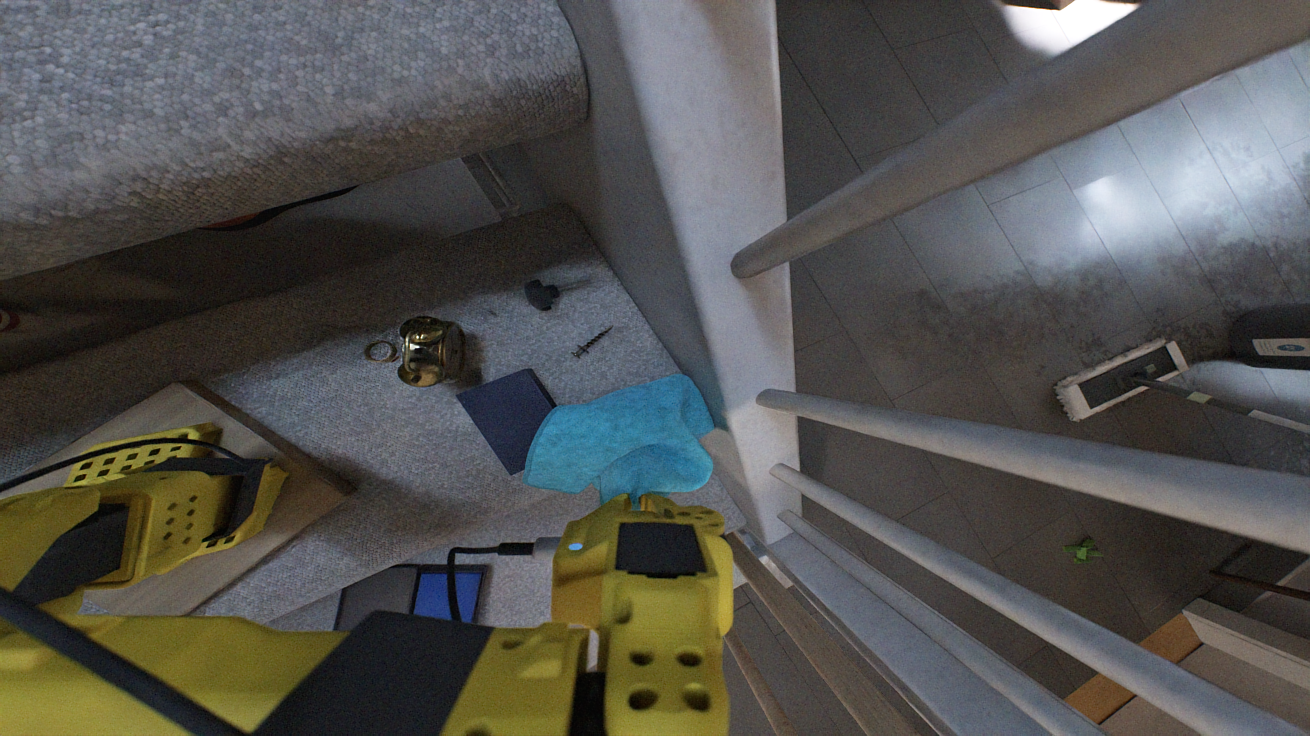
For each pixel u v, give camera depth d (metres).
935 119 1.090
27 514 0.132
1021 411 1.080
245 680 0.076
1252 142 1.316
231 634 0.085
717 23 0.132
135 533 0.167
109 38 0.119
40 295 0.358
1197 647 1.128
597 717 0.076
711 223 0.179
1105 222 1.178
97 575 0.158
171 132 0.124
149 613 0.249
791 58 1.021
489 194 0.863
